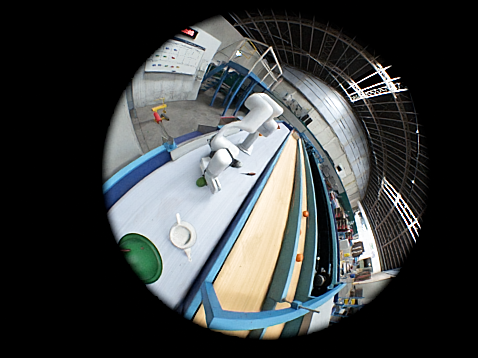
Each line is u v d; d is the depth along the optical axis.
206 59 0.897
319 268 0.479
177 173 0.344
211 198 0.431
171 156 0.311
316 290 0.295
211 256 0.261
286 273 0.249
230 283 0.166
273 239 0.416
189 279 0.125
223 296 0.112
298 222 0.480
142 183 0.170
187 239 0.235
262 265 0.289
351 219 5.320
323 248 0.636
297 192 0.728
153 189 0.212
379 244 5.708
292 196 0.743
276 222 0.498
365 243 8.776
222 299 0.100
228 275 0.187
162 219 0.197
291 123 3.522
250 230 0.371
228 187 0.542
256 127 0.357
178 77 0.795
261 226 0.421
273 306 0.116
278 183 0.723
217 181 0.369
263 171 0.870
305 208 0.817
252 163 0.822
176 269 0.119
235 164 0.638
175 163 0.352
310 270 0.327
